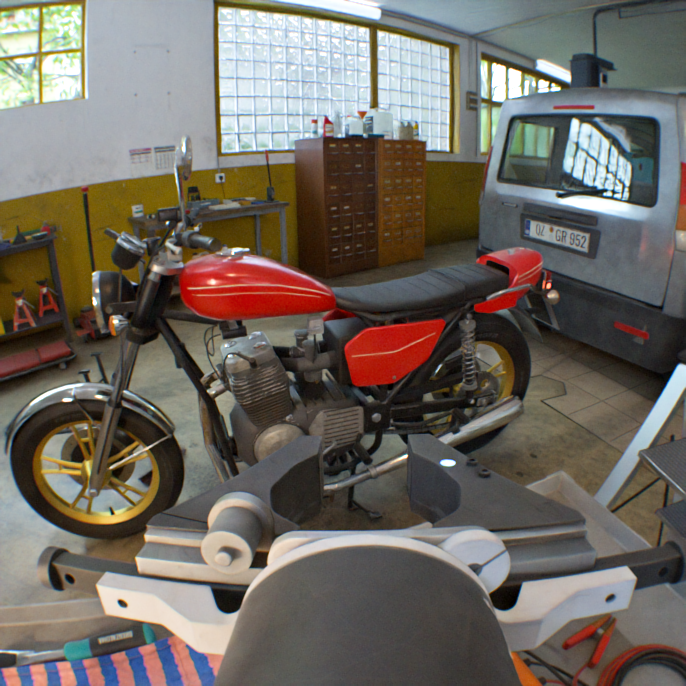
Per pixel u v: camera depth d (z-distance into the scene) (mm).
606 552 476
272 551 92
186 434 2231
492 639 65
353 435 1635
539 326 3543
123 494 1510
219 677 61
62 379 2773
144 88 3536
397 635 58
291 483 157
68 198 3459
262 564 103
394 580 71
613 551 476
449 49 5800
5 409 2385
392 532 93
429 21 5168
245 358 1331
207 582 103
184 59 3655
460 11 4641
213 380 1528
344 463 1707
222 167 4294
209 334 3475
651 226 2003
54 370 2899
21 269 3370
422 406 1693
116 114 3469
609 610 93
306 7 4176
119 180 3703
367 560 77
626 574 94
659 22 3689
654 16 3552
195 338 3406
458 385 1862
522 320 1945
